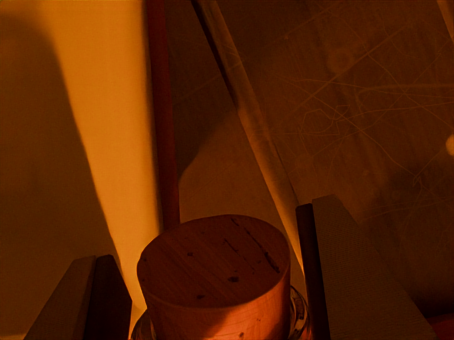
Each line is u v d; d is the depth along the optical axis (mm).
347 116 250
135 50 187
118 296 110
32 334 99
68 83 204
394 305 85
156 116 202
